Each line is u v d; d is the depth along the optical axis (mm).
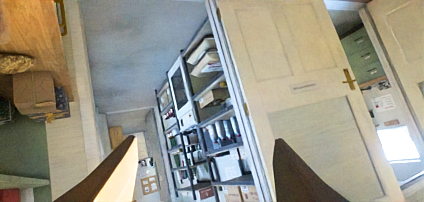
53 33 747
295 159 84
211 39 2571
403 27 2823
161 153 5296
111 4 1959
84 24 2115
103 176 72
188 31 2674
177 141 4955
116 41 2504
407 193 2291
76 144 1348
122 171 82
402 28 2831
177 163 4926
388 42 2938
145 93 4413
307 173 77
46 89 936
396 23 2874
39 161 1198
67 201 62
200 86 3079
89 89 1465
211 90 2593
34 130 1229
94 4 1911
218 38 2044
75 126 1374
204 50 2665
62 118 1360
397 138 6930
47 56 861
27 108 950
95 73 3102
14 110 1181
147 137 8355
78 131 1372
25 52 806
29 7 623
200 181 4085
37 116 1133
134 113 5652
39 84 929
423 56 2697
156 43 2752
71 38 1501
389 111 4019
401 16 2832
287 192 84
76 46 1498
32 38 745
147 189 8401
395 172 4043
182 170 3838
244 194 2301
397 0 2842
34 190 1155
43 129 1246
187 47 2867
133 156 94
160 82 4046
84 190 66
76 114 1395
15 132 1195
